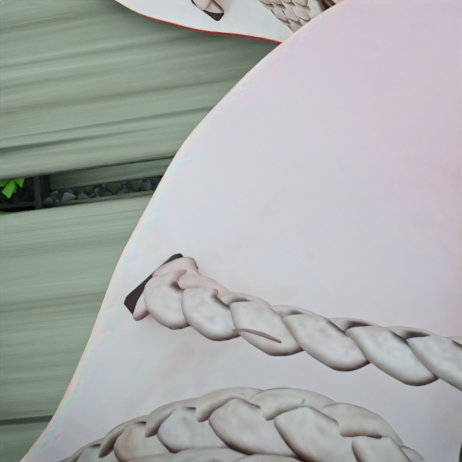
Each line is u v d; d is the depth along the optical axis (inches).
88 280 10.91
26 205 30.38
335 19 5.50
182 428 3.47
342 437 3.19
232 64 10.76
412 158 5.34
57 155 11.08
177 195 5.32
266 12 10.00
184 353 5.13
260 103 5.42
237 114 5.41
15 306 11.05
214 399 3.47
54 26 11.19
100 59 11.06
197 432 3.43
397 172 5.33
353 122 5.39
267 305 4.50
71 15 11.16
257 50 10.72
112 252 10.88
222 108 5.42
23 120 11.19
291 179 5.33
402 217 5.28
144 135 10.90
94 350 5.14
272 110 5.41
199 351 5.13
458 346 4.00
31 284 11.04
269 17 9.98
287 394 3.36
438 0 5.51
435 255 5.24
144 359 5.13
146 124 10.91
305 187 5.32
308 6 8.20
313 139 5.37
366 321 4.29
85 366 5.12
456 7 5.50
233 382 5.10
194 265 5.17
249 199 5.31
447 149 5.35
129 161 11.00
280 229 5.28
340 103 5.41
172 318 4.72
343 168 5.34
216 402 3.45
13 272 11.09
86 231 10.95
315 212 5.29
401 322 5.17
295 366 5.12
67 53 11.14
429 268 5.22
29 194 30.63
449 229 5.26
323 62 5.46
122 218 10.89
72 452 5.01
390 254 5.24
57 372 10.91
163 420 3.57
